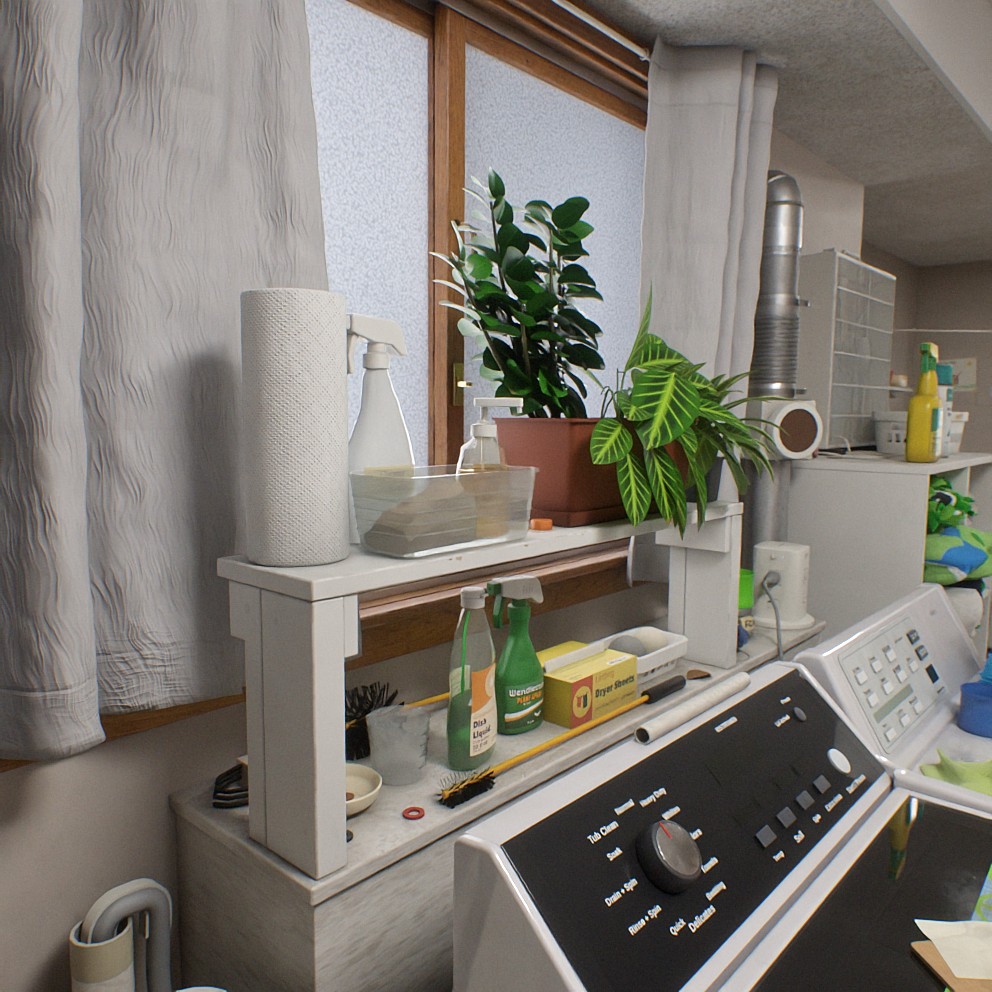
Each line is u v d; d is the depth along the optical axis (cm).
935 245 480.3
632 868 74.7
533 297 104.3
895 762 118.8
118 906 85.4
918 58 165.6
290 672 79.4
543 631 150.3
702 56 156.8
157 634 87.1
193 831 95.0
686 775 87.9
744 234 167.9
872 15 147.9
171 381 87.5
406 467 98.8
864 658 127.8
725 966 72.5
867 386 235.6
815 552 194.9
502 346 113.7
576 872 71.0
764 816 89.8
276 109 95.2
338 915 81.6
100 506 84.0
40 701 75.7
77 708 76.9
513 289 105.1
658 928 71.3
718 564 144.6
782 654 159.4
